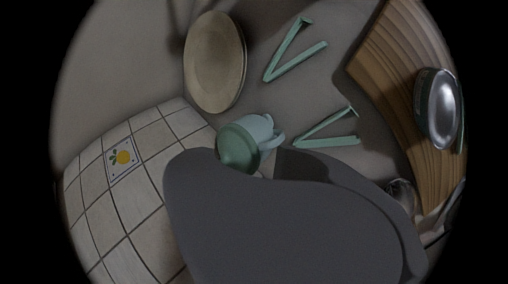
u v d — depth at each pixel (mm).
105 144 156
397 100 82
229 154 167
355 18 78
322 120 169
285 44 142
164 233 143
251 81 208
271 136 198
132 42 131
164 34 190
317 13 103
